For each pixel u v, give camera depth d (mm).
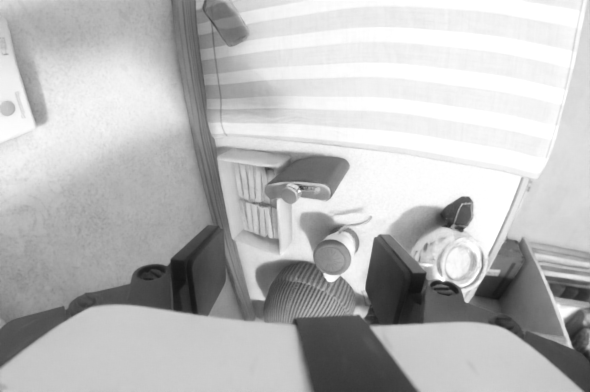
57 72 198
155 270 71
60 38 188
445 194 318
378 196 369
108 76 258
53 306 229
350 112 323
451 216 309
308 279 461
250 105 385
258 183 427
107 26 233
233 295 642
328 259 352
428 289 65
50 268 226
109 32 239
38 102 189
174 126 382
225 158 403
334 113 334
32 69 172
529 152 231
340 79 306
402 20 236
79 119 239
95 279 287
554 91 185
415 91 272
